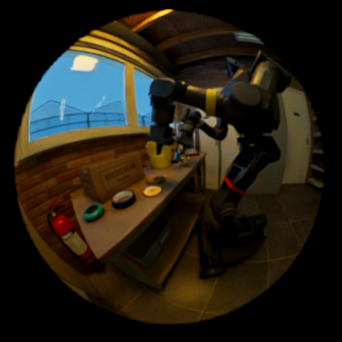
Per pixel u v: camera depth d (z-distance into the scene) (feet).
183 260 2.014
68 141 1.305
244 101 0.430
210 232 2.297
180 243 2.062
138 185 1.487
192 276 1.455
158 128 1.081
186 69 4.653
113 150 2.545
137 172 1.660
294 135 2.472
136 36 1.451
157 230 2.580
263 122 0.846
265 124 0.850
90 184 0.998
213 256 1.434
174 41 2.180
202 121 1.963
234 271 1.200
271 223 2.006
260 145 1.228
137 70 2.912
